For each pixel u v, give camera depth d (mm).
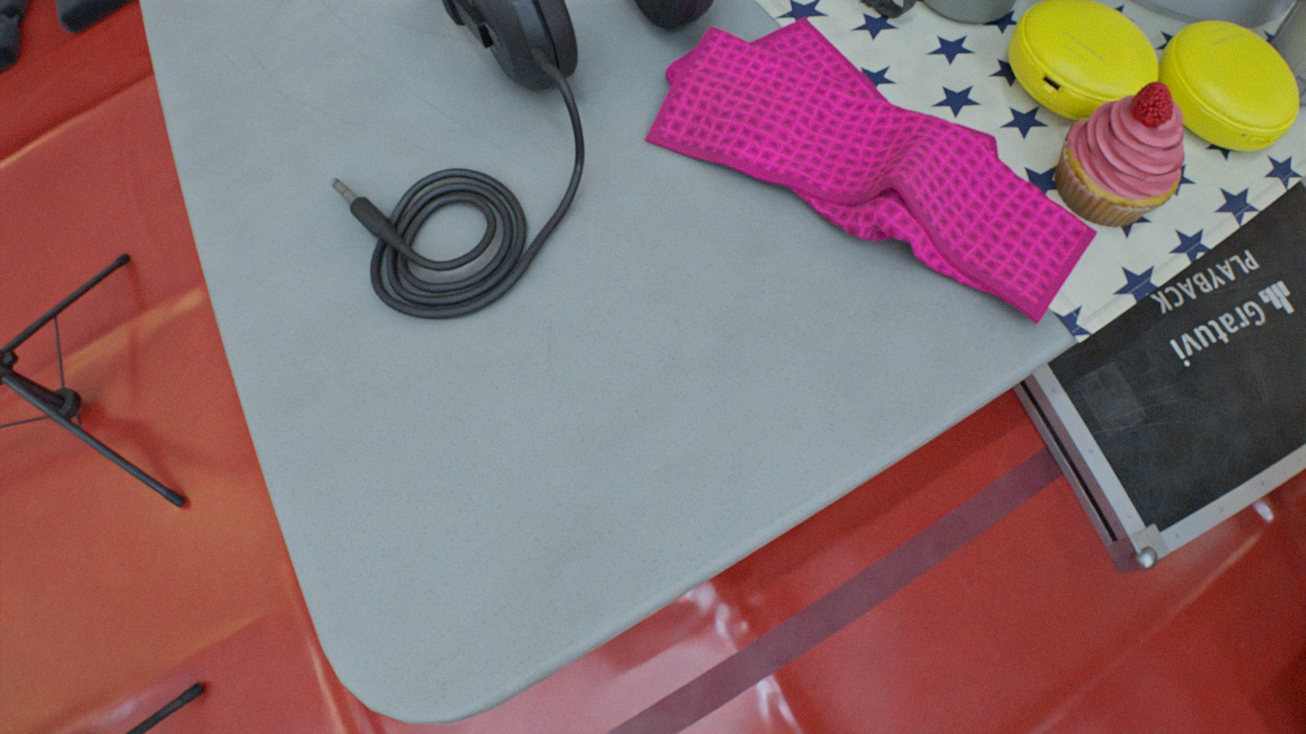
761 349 356
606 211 399
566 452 340
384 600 317
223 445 1155
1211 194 376
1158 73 398
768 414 341
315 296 389
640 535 321
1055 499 1021
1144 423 986
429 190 407
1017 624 953
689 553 316
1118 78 368
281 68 472
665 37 454
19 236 1400
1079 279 359
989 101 413
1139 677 905
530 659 302
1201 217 370
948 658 943
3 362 1017
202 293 1290
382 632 311
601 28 462
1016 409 1084
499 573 318
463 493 335
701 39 433
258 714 971
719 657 968
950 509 1028
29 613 1050
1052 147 396
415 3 488
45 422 1200
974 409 340
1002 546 1000
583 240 391
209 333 1251
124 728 968
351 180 422
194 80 476
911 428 333
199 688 974
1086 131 356
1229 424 974
